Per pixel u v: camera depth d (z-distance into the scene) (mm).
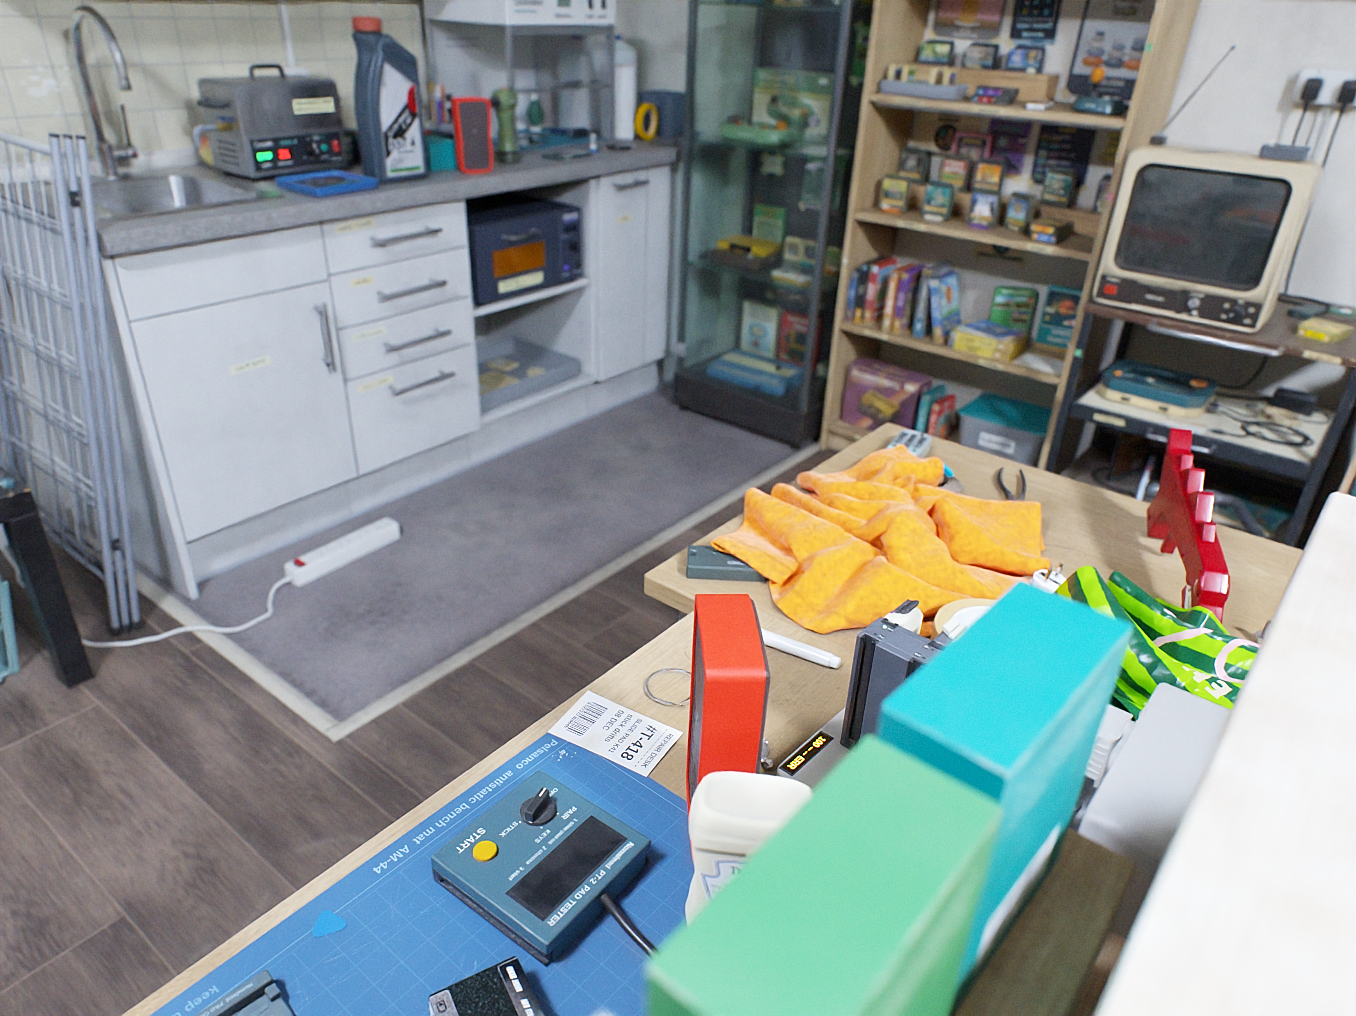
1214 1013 282
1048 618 350
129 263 1898
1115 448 2580
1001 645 335
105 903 1526
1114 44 2426
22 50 2123
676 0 3206
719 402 3203
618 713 798
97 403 1920
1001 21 2570
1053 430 2592
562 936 593
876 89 2602
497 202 2868
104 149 2217
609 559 2472
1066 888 398
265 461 2277
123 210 2258
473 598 2296
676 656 870
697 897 551
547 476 2871
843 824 261
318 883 643
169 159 2414
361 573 2375
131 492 2236
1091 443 2812
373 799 1730
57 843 1625
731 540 1076
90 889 1548
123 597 2093
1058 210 2565
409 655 2096
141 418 2028
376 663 2069
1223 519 2433
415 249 2410
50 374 2287
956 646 333
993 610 354
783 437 3085
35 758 1795
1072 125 2315
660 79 3359
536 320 3219
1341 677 424
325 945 602
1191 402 2294
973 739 292
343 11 2650
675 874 658
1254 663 434
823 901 238
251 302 2119
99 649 2081
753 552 1060
